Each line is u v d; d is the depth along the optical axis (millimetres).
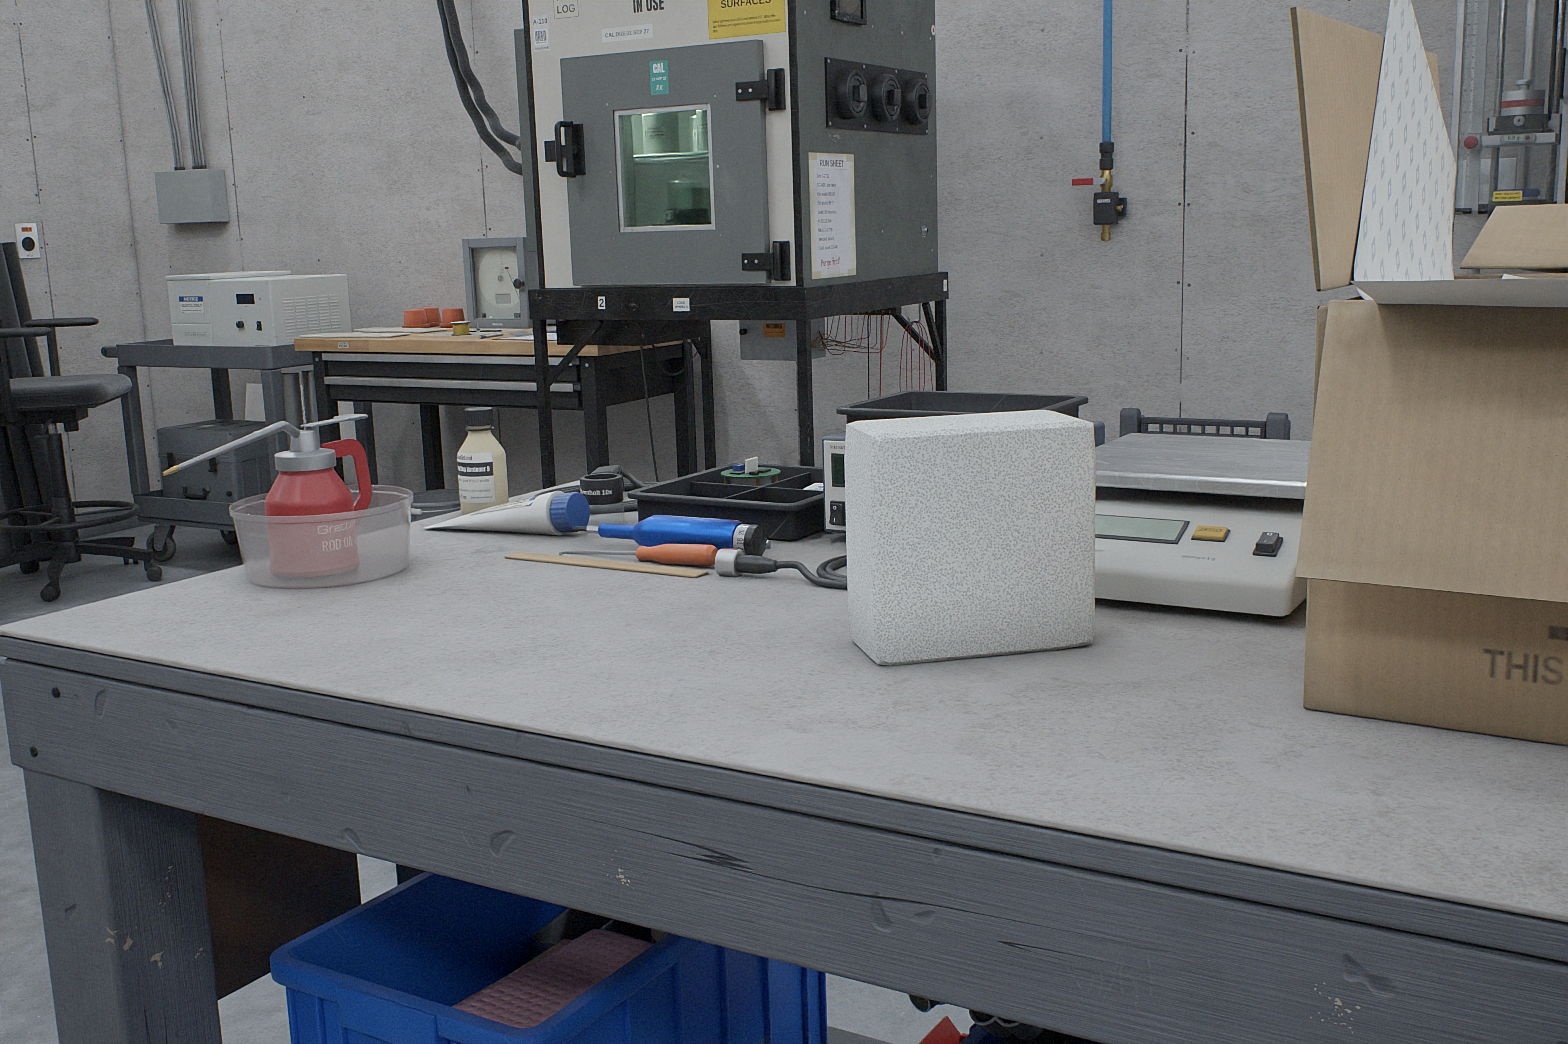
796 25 3418
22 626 1166
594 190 3717
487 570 1306
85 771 1140
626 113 3638
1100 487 1262
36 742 1167
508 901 1514
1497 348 779
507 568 1311
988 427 976
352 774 988
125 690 1097
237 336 5269
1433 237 1067
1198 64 4144
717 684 963
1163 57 4185
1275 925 688
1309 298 4116
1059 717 879
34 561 5552
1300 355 4153
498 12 5217
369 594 1233
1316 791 757
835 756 828
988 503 982
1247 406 4246
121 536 5620
